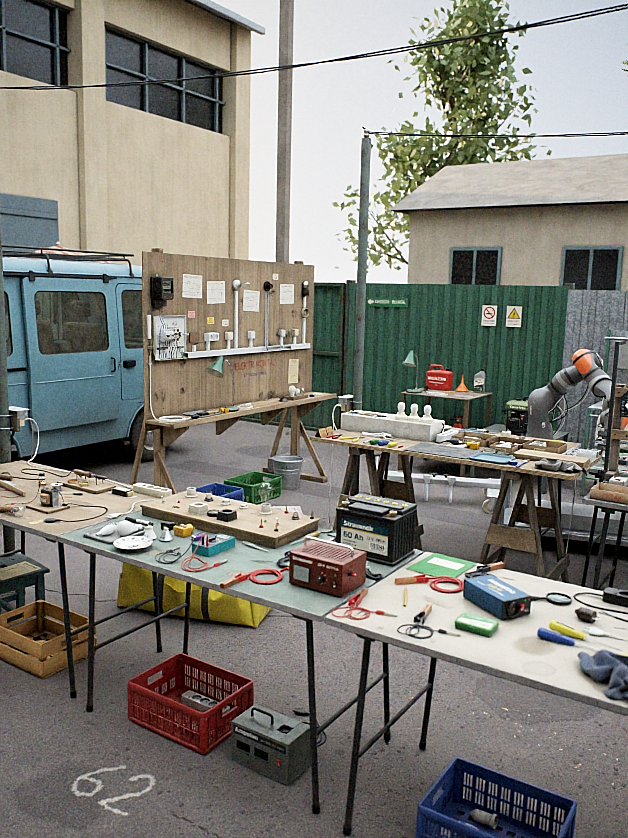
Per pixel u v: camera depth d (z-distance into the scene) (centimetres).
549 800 229.0
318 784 240.9
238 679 294.9
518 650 199.5
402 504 267.7
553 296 703.2
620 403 384.6
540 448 399.0
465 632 209.6
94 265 657.6
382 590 238.1
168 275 517.1
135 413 701.8
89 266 650.5
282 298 631.8
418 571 253.8
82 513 311.2
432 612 222.4
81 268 641.9
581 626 215.1
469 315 749.2
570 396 706.2
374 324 811.5
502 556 426.0
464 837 213.8
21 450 604.1
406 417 440.4
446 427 490.8
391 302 794.5
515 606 218.9
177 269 523.7
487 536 385.2
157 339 514.8
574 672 188.3
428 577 245.2
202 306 549.7
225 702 276.7
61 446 637.3
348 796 229.3
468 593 231.2
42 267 608.5
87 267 648.0
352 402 485.5
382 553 260.9
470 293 745.7
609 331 660.8
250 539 280.0
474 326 749.7
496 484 599.7
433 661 270.1
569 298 693.6
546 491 648.6
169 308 521.5
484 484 601.9
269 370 628.0
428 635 207.2
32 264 601.9
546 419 503.2
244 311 591.3
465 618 213.0
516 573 255.7
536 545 373.2
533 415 504.1
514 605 218.6
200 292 546.0
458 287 751.8
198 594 374.5
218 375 552.7
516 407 665.3
